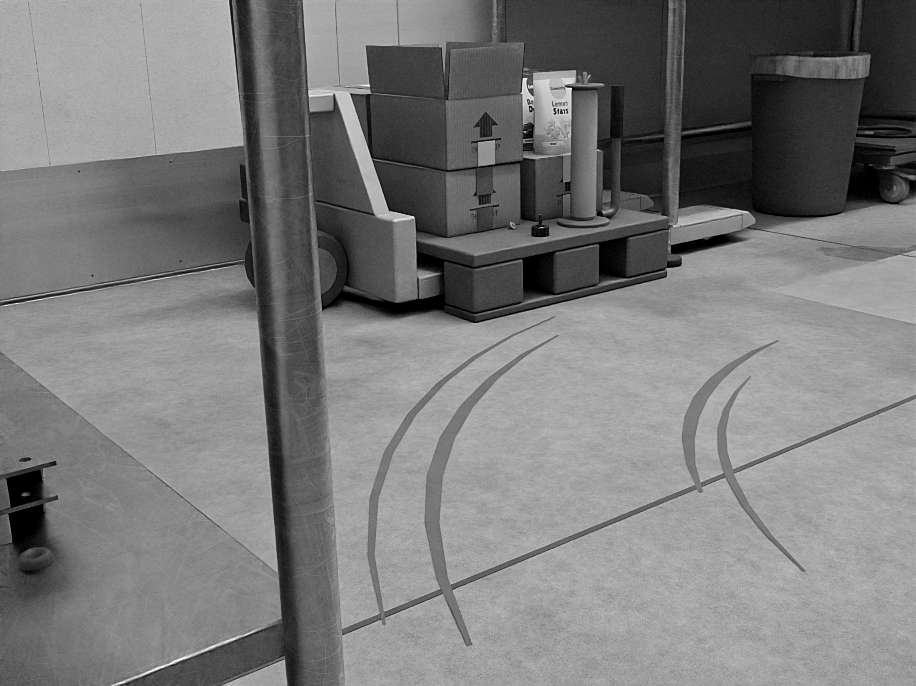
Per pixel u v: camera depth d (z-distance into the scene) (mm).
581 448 1654
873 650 1128
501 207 2507
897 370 1962
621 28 3548
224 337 2255
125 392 1944
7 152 2478
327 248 2410
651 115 3723
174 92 2684
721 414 1775
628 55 3594
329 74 2935
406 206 2526
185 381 1994
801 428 1710
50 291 2608
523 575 1292
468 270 2291
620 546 1355
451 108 2351
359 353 2130
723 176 3949
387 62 2472
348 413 1818
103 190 2630
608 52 3537
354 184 2376
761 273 2671
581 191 2508
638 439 1682
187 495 1526
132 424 1792
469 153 2408
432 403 1855
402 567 1317
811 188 3293
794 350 2086
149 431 1761
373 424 1768
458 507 1470
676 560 1318
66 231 2598
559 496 1495
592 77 3519
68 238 2604
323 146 2449
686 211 3015
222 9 2712
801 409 1789
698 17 3756
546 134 2591
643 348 2120
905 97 4160
